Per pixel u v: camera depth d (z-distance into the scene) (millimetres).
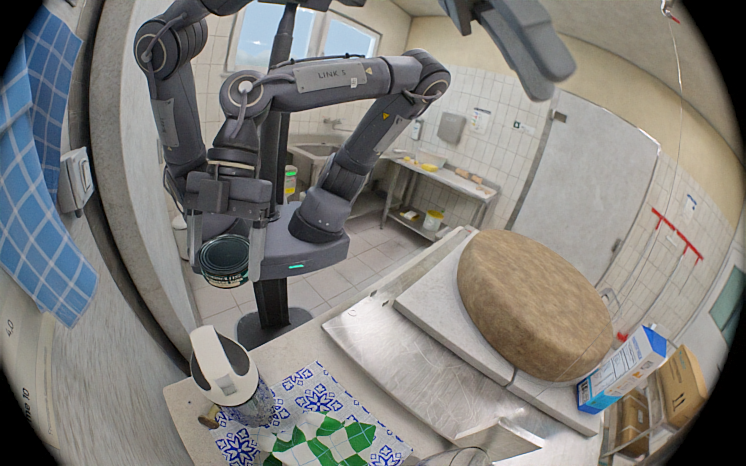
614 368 178
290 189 1778
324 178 569
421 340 429
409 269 648
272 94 220
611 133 1056
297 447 172
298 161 2004
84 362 75
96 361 101
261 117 242
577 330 302
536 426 222
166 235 792
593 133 1210
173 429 191
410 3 1813
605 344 252
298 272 565
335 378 353
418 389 325
